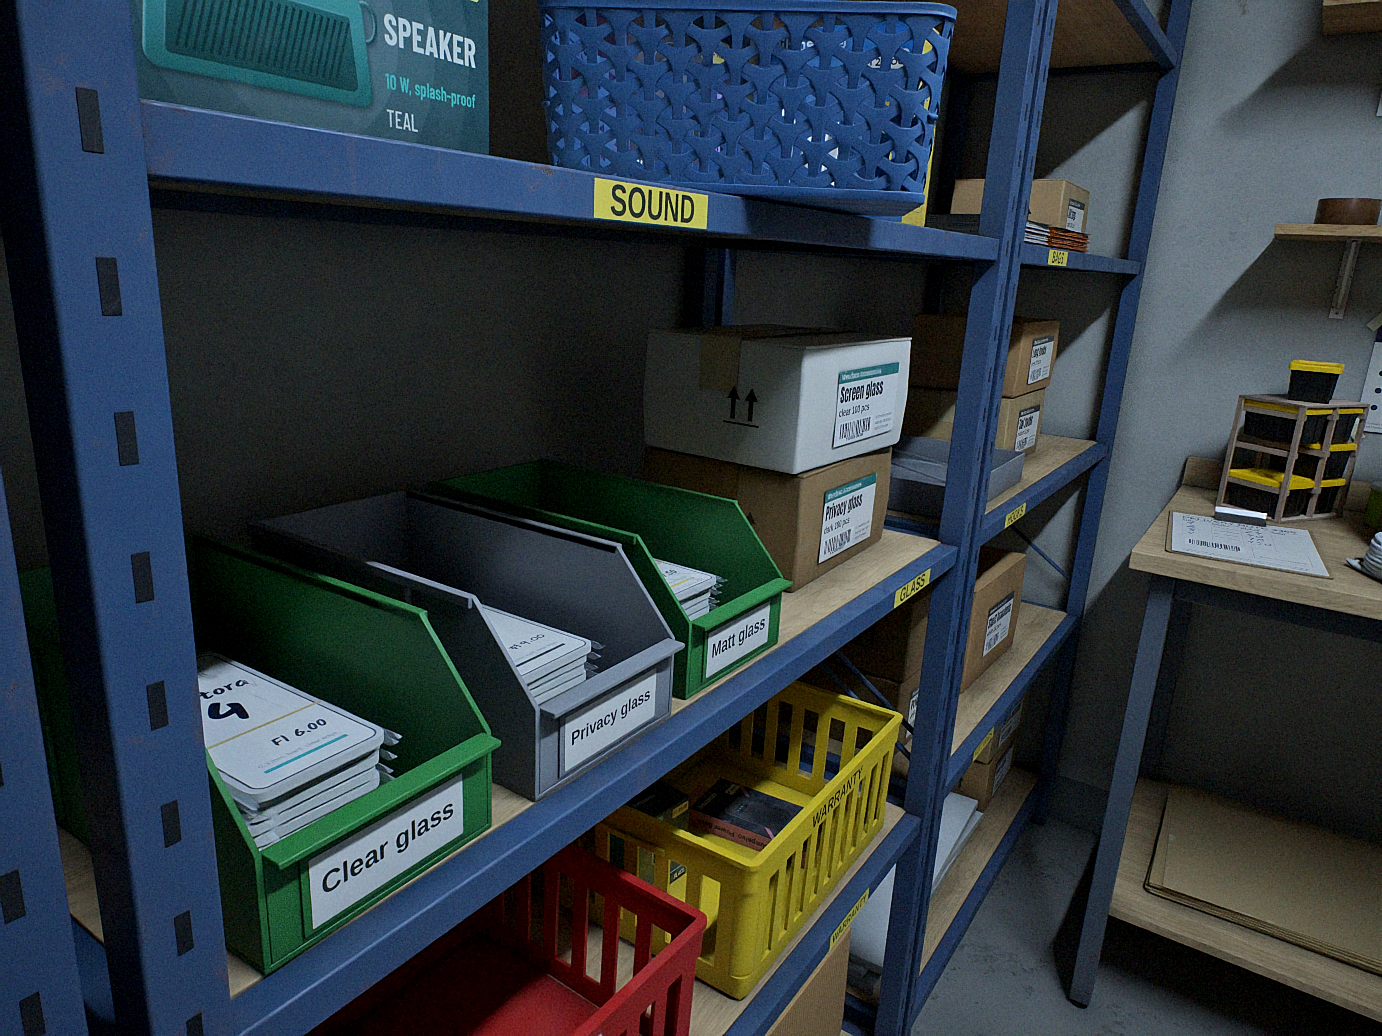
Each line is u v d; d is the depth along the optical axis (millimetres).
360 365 913
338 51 428
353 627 587
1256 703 1973
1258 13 1741
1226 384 1889
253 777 485
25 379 309
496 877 531
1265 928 1579
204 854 367
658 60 882
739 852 1183
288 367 849
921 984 1552
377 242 902
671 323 1335
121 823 338
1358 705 1869
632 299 1249
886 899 1683
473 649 588
